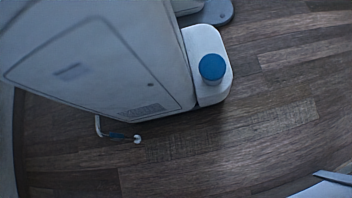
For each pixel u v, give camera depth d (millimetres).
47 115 947
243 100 730
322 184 451
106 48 221
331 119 611
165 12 240
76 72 257
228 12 819
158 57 281
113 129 823
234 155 682
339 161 550
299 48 726
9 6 100
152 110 586
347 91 614
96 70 268
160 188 709
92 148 822
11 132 869
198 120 751
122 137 594
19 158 877
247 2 847
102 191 755
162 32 245
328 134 600
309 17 750
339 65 653
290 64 720
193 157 716
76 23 164
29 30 144
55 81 265
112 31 193
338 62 658
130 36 211
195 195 672
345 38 670
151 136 776
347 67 637
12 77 208
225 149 697
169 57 304
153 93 429
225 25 837
